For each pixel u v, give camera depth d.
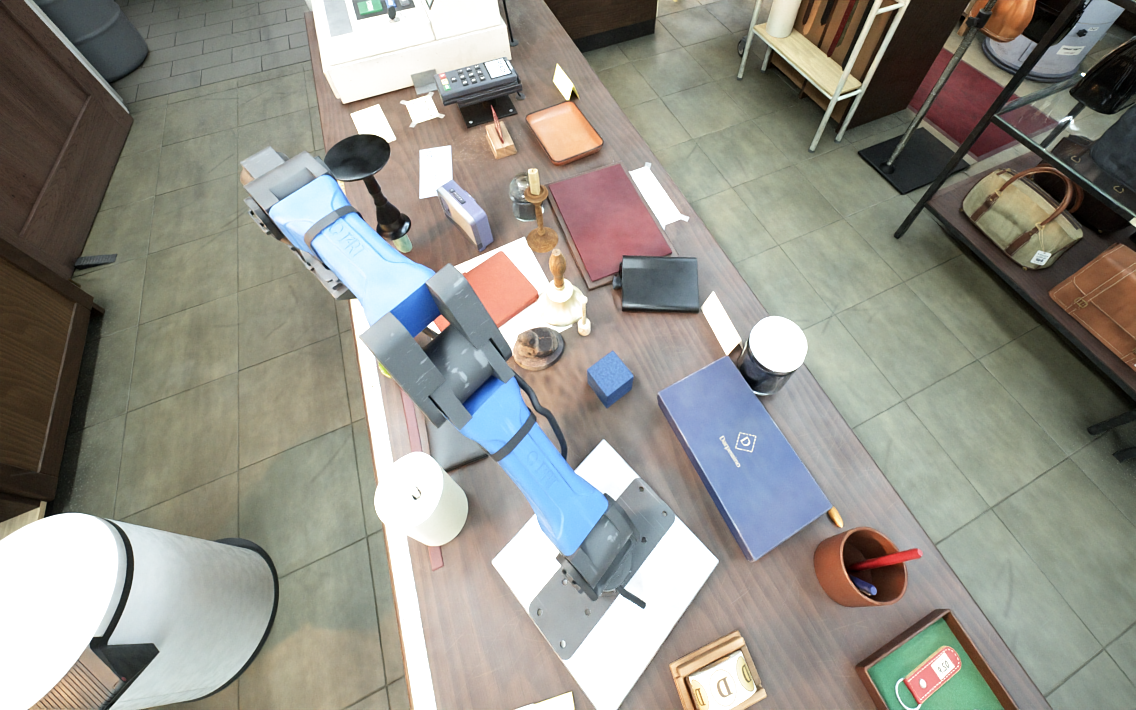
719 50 2.901
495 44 1.263
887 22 2.025
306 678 1.265
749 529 0.637
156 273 2.001
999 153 2.381
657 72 2.778
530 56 1.335
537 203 0.876
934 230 2.106
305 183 0.515
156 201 2.231
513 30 1.411
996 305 1.891
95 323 1.869
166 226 2.145
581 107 1.207
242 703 1.238
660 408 0.772
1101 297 1.500
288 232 0.490
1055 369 1.738
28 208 1.886
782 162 2.352
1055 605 1.344
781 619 0.617
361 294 0.429
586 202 1.009
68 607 0.880
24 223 1.856
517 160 1.100
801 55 2.330
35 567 0.915
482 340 0.455
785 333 0.714
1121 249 1.463
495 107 1.200
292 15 3.160
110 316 1.886
